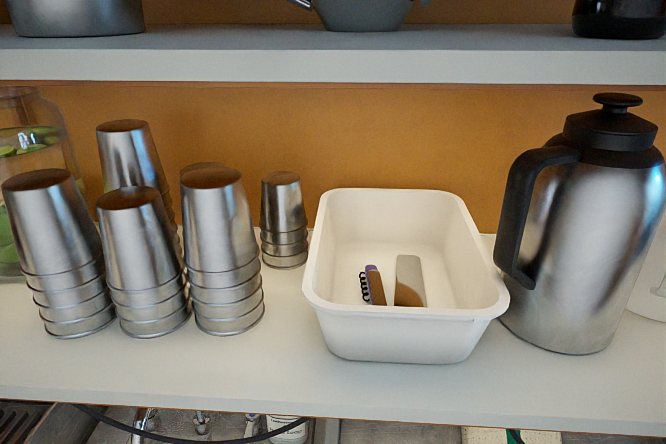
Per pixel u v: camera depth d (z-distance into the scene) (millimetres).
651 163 355
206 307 451
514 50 248
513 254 383
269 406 392
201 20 545
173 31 413
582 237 376
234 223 415
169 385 404
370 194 604
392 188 635
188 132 616
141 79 270
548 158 348
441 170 617
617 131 353
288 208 540
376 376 413
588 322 412
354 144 607
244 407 395
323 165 626
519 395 392
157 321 453
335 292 526
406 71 257
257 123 603
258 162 631
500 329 471
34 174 423
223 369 421
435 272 565
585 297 399
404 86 263
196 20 545
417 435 761
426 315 367
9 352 443
